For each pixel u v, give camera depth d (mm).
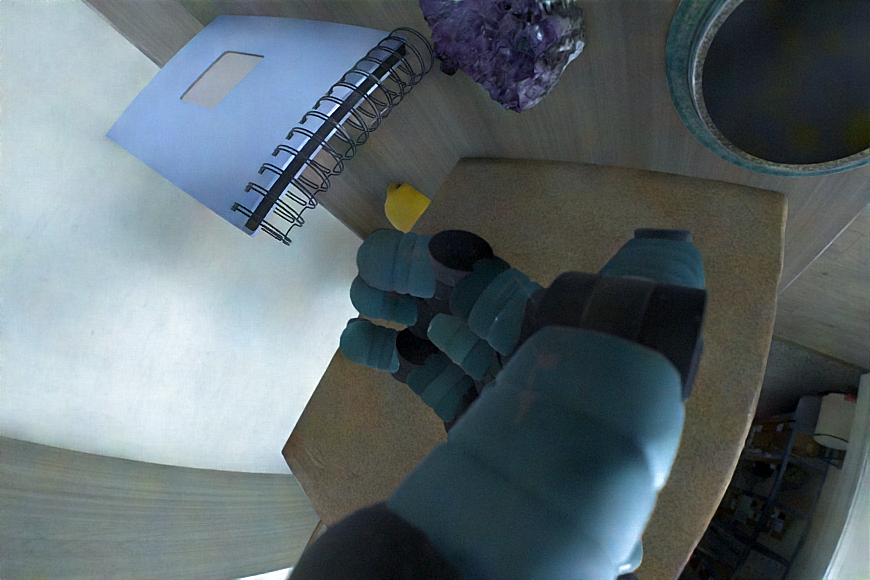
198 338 349
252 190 136
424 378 83
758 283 97
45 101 144
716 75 62
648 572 76
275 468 508
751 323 93
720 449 82
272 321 431
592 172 177
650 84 107
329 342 525
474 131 219
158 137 155
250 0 165
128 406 287
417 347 86
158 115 162
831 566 513
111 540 182
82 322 229
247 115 149
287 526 390
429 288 62
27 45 112
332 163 401
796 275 126
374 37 158
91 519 184
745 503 1610
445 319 74
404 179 365
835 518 621
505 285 54
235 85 162
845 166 52
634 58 101
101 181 212
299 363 490
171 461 346
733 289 103
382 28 158
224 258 349
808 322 900
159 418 324
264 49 166
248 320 400
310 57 158
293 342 469
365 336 84
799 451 1336
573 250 162
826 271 667
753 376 85
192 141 150
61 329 211
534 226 186
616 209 157
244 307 390
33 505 143
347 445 186
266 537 341
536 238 180
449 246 60
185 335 334
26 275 173
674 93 83
